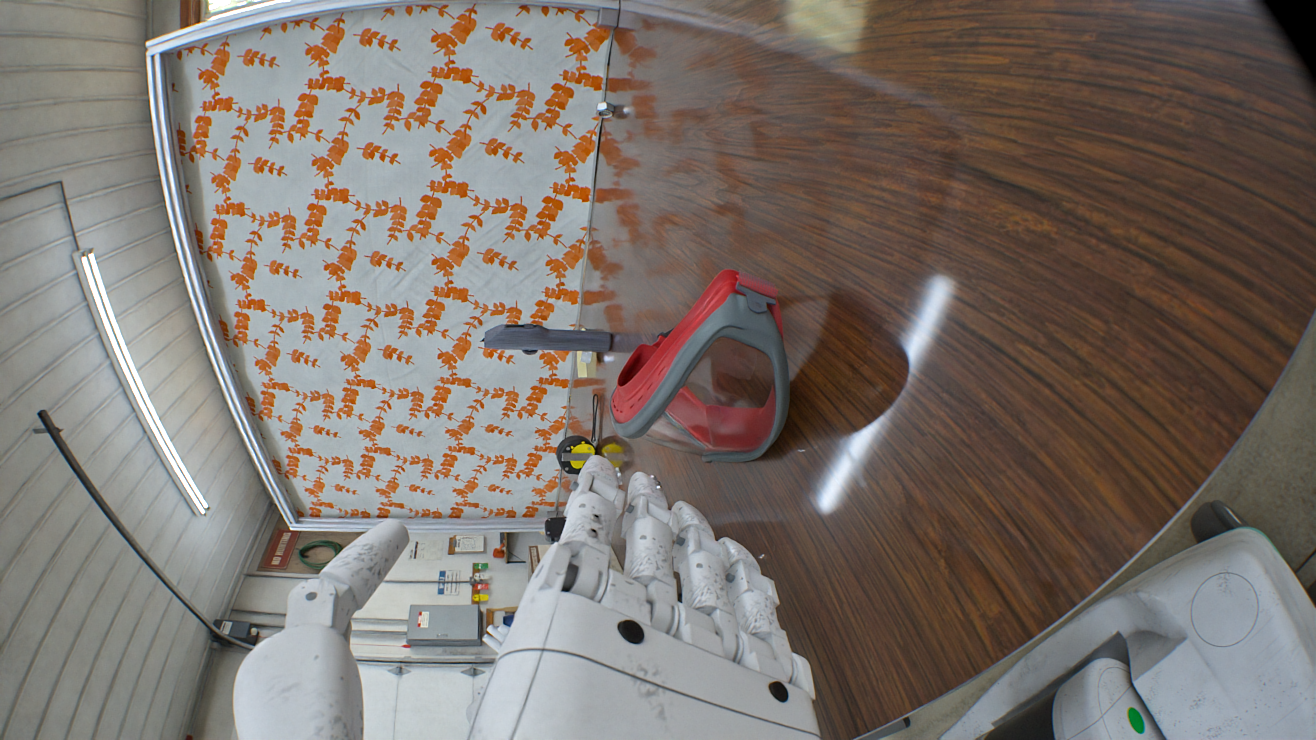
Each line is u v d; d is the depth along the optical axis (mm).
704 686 77
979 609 96
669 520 141
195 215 567
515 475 1111
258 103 466
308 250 666
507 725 59
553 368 898
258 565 3858
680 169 312
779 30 151
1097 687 184
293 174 570
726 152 237
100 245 1728
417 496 1127
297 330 772
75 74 966
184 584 2818
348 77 477
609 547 110
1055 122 51
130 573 2202
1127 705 160
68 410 1691
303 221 626
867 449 152
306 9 355
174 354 2731
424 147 584
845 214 148
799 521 197
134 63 1352
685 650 84
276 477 1001
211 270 647
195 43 346
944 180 96
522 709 61
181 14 1301
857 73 115
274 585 3723
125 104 1468
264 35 384
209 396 3270
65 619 1540
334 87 481
